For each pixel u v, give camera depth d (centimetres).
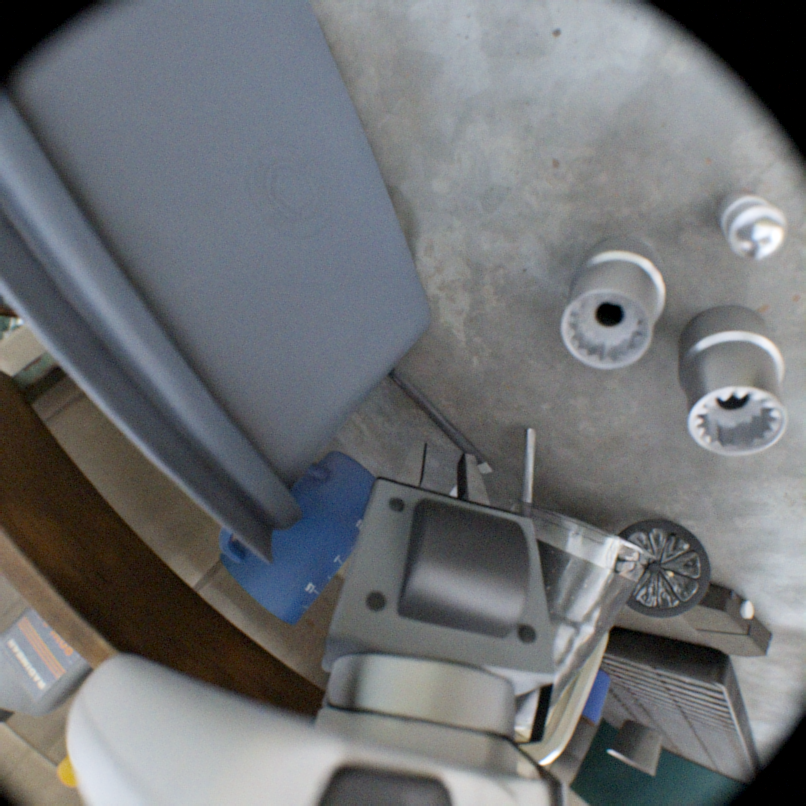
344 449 39.3
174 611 30.2
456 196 10.8
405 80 8.4
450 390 19.4
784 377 6.7
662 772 39.5
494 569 8.1
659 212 6.9
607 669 27.2
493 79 7.0
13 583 15.2
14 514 17.9
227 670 28.1
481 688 6.8
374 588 8.9
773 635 12.0
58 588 16.9
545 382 14.3
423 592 8.0
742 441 6.0
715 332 6.6
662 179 6.2
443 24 6.4
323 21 7.9
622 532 14.6
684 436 10.7
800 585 9.4
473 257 12.4
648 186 6.6
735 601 12.4
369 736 5.9
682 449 11.1
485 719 6.2
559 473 17.7
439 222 12.1
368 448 34.2
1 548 15.4
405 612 8.2
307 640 51.9
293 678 40.5
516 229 10.3
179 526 47.8
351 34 7.9
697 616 14.1
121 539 33.4
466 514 9.5
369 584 9.0
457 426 21.4
